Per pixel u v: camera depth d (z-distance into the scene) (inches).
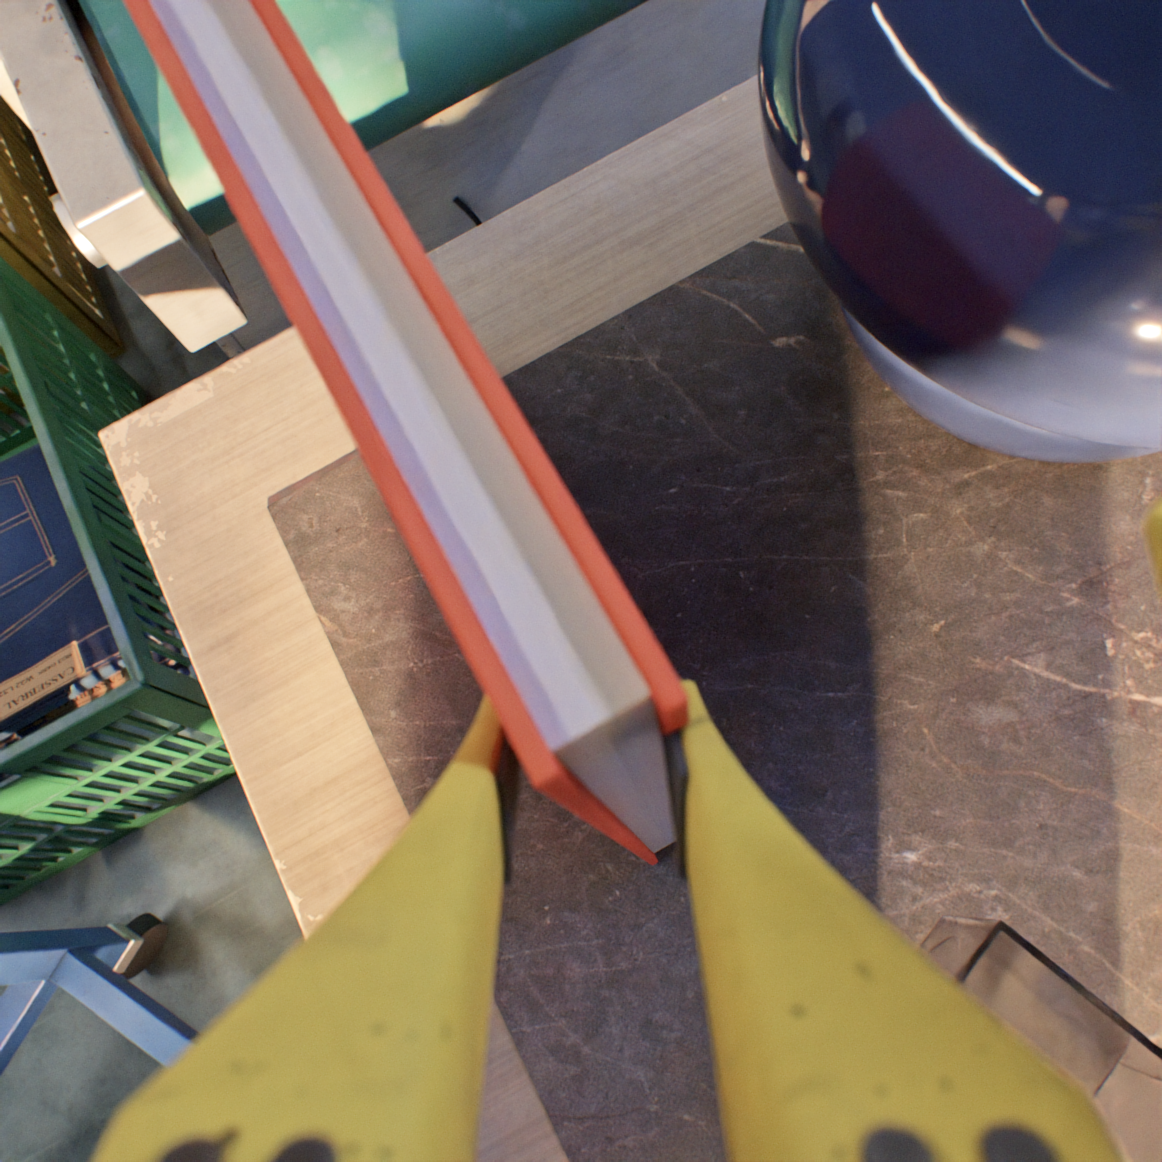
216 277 23.42
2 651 43.39
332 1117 2.59
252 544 18.54
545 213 19.78
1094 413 12.04
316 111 5.61
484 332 19.20
